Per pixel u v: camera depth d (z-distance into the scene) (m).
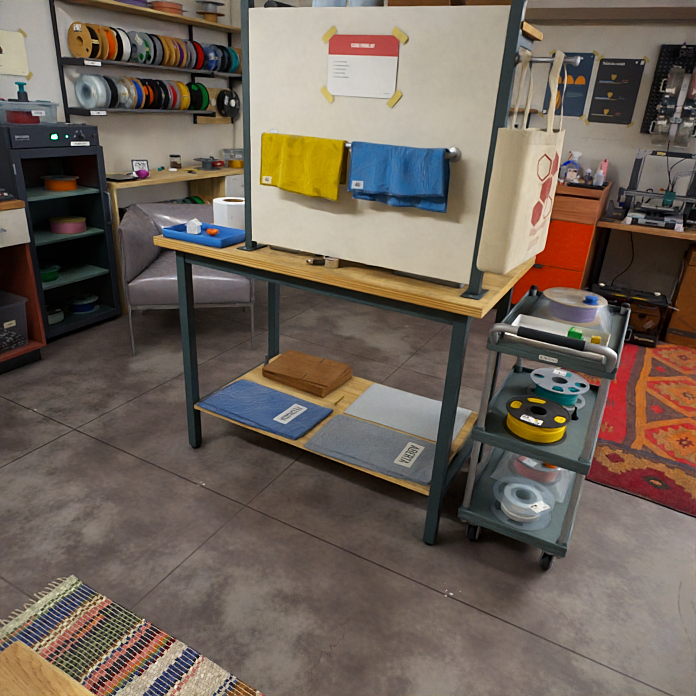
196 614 1.606
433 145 1.485
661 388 3.130
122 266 2.896
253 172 1.783
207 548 1.840
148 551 1.812
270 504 2.056
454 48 1.382
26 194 2.856
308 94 1.605
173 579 1.715
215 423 2.532
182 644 1.509
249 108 1.712
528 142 1.236
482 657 1.537
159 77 3.873
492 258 1.349
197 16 4.038
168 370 2.976
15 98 3.066
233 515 1.990
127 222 2.941
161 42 3.566
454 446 2.087
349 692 1.423
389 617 1.637
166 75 3.921
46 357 3.027
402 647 1.550
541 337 1.460
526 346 1.554
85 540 1.839
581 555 1.915
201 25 3.959
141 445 2.342
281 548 1.860
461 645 1.567
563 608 1.706
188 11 3.957
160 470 2.198
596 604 1.727
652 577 1.843
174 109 3.834
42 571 1.713
